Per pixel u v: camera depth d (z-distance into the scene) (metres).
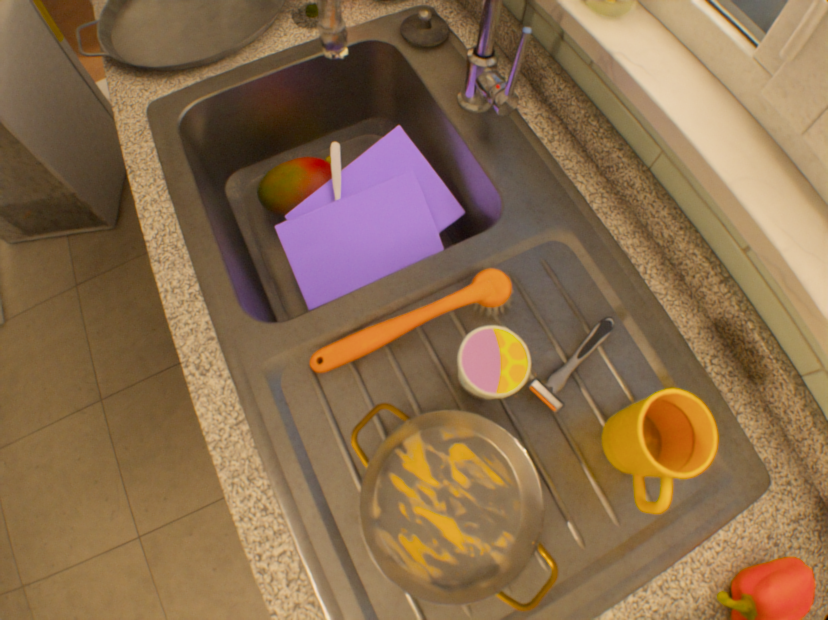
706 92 0.462
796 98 0.376
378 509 0.450
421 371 0.507
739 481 0.454
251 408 0.484
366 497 0.436
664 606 0.414
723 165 0.425
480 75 0.575
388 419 0.488
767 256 0.407
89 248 1.576
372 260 0.677
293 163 0.711
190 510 1.265
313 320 0.522
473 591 0.406
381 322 0.528
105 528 1.239
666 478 0.384
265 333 0.516
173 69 0.668
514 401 0.495
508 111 0.578
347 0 0.731
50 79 1.231
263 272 0.729
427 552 0.435
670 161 0.510
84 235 1.597
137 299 1.503
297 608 0.417
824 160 0.376
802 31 0.329
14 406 1.364
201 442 1.336
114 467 1.304
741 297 0.481
